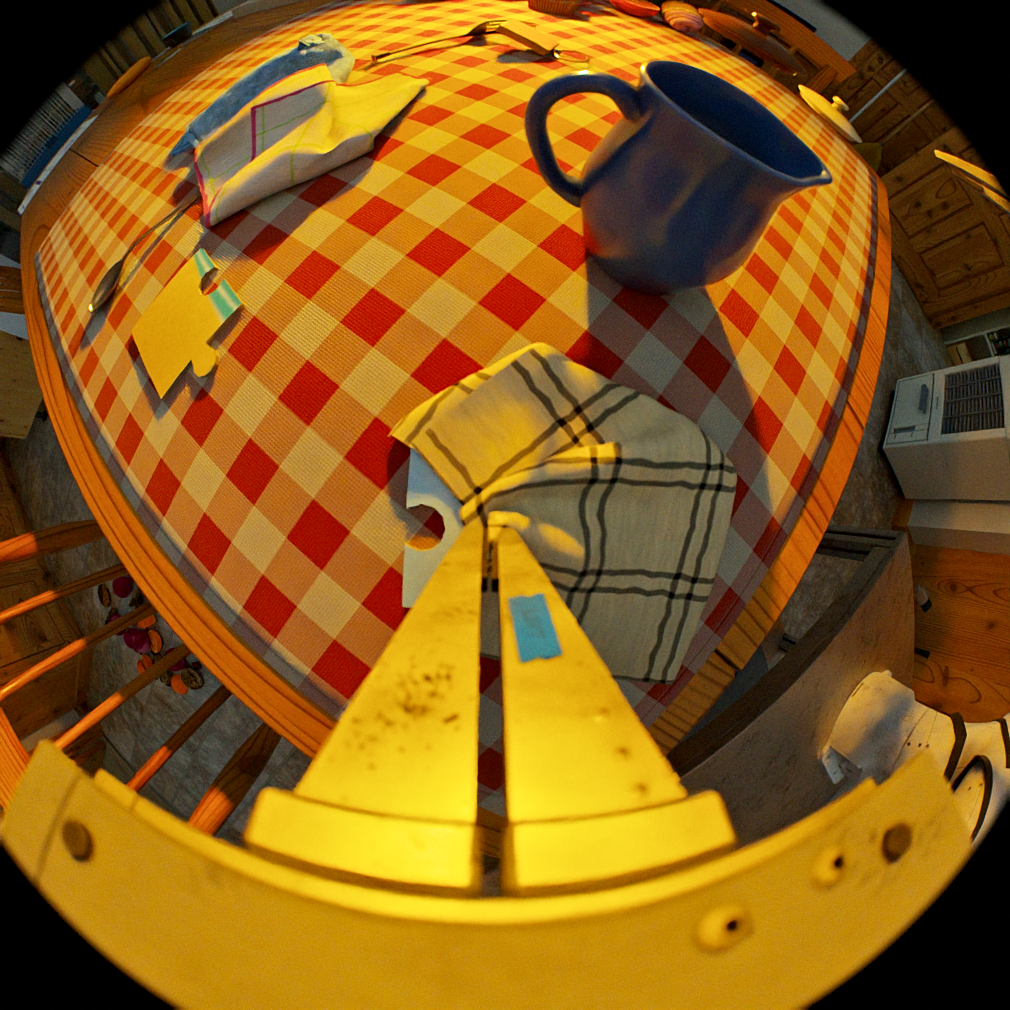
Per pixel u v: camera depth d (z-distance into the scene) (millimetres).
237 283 161
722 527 159
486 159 165
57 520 851
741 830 333
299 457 164
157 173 152
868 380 180
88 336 154
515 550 120
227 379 162
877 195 185
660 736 175
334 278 163
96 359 155
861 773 258
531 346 158
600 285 169
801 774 335
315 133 138
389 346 165
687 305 171
